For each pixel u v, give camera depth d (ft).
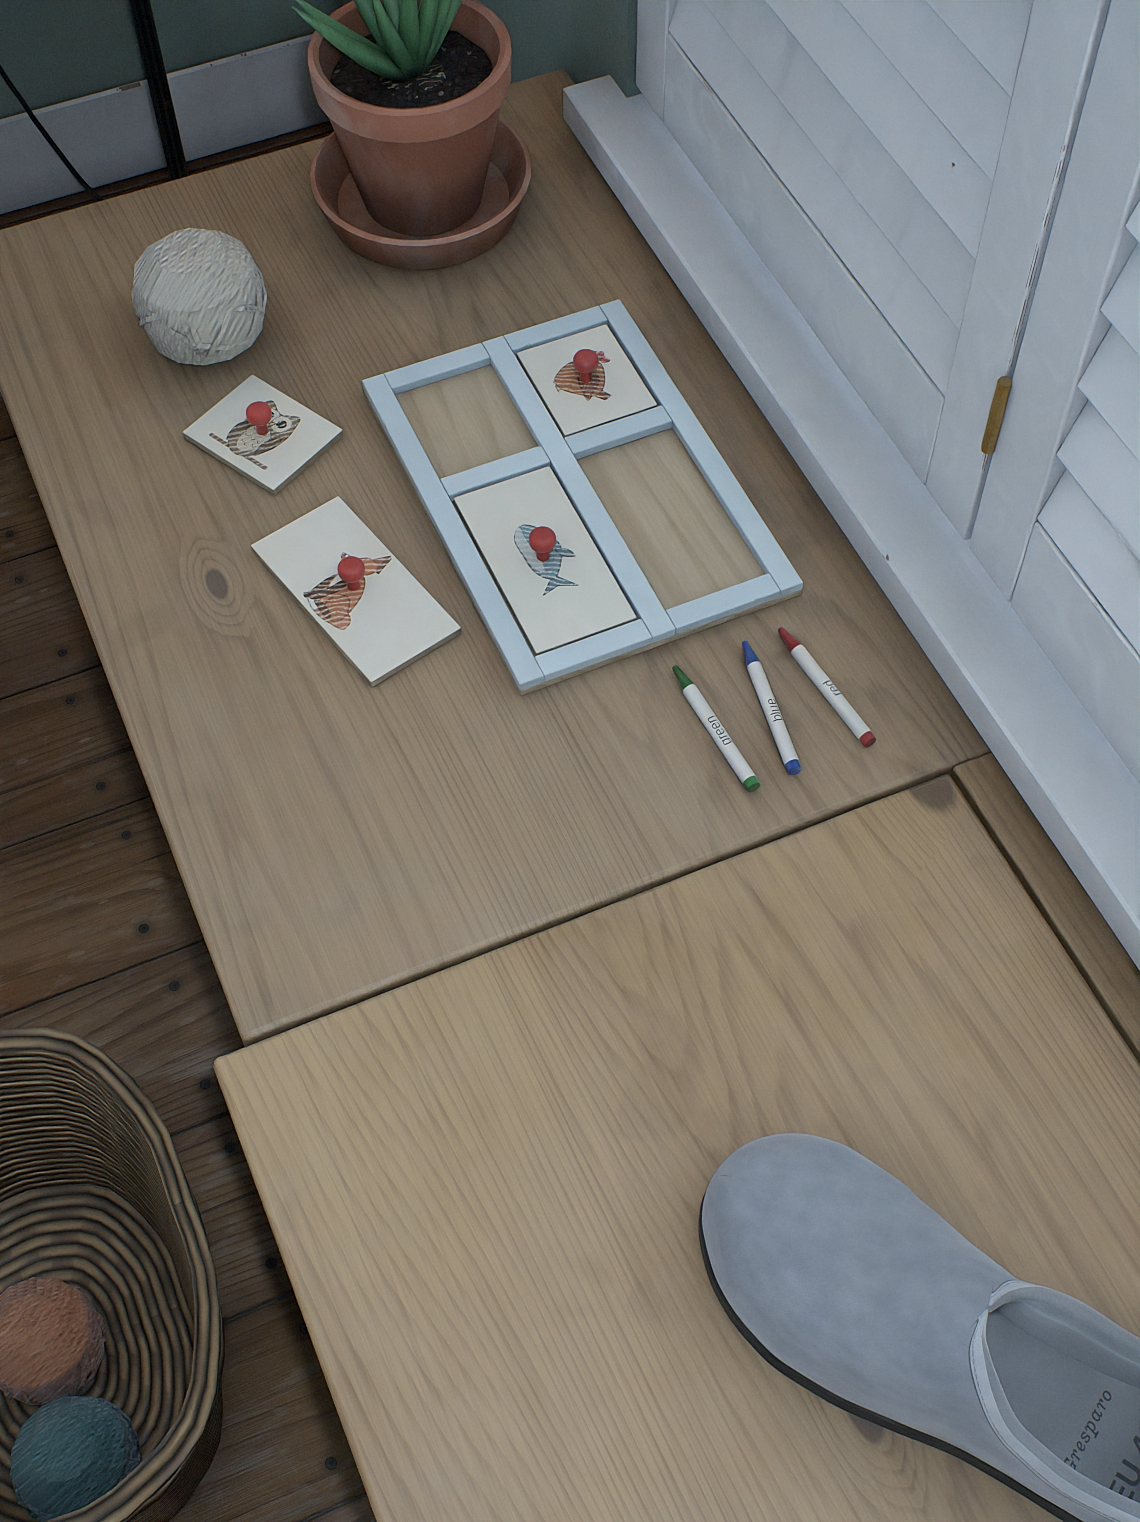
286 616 3.604
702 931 3.220
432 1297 2.878
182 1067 4.730
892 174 3.293
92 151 6.428
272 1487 4.174
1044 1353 2.771
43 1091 4.228
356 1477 4.184
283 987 3.171
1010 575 3.337
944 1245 2.694
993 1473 2.699
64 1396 4.168
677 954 3.196
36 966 4.891
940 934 3.211
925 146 3.137
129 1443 4.031
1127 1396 2.733
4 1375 4.075
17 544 5.676
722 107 3.800
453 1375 2.813
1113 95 2.570
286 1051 3.106
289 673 3.530
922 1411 2.635
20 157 6.333
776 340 3.811
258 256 4.156
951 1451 2.719
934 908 3.239
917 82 3.060
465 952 3.207
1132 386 2.816
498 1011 3.141
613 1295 2.877
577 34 4.387
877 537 3.524
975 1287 2.618
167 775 3.407
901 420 3.529
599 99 4.234
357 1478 4.183
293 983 3.174
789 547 3.683
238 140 6.635
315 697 3.499
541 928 3.242
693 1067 3.082
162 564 3.678
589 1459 2.745
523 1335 2.845
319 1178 2.985
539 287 4.092
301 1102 3.056
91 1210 4.493
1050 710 3.304
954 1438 2.656
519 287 4.092
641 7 4.008
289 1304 4.399
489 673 3.524
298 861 3.305
